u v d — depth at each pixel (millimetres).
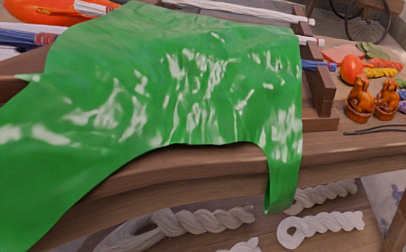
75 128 319
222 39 464
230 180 449
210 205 866
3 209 315
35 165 313
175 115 375
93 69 335
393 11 3102
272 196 436
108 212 384
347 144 518
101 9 442
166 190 402
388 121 632
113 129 329
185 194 420
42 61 332
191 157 377
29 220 319
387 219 1347
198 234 787
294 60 511
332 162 503
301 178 526
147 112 351
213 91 416
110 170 328
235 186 460
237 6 627
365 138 552
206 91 412
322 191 1021
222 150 408
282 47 507
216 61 432
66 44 342
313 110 516
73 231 381
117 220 395
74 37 353
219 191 448
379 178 1549
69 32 358
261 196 966
